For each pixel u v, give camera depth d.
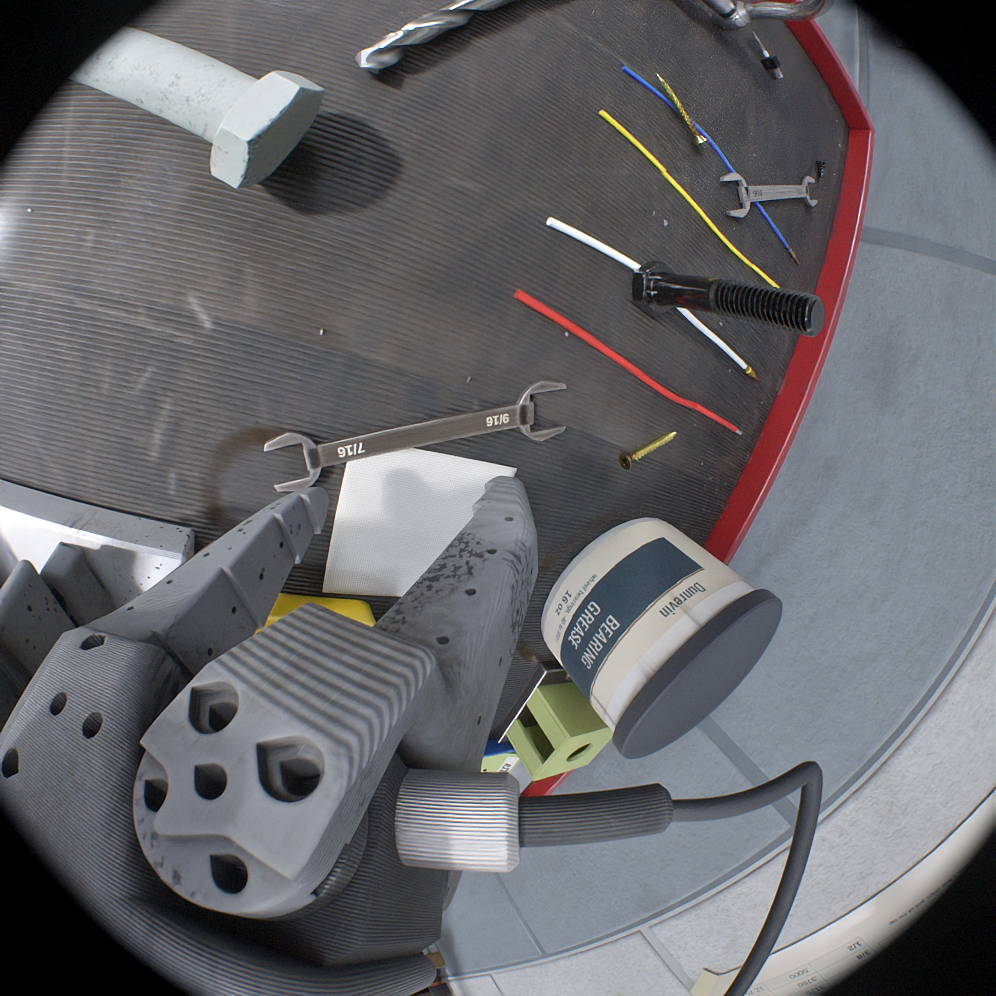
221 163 0.059
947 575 0.139
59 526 0.073
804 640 0.213
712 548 0.245
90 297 0.067
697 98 0.111
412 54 0.074
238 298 0.091
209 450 0.105
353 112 0.078
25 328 0.056
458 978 0.372
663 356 0.165
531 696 0.223
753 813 0.197
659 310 0.139
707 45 0.097
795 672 0.212
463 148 0.096
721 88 0.111
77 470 0.083
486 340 0.129
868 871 0.105
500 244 0.116
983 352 0.122
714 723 0.251
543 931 0.296
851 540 0.201
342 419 0.121
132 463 0.093
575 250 0.127
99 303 0.069
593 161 0.113
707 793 0.233
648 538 0.184
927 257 0.150
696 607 0.147
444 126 0.091
